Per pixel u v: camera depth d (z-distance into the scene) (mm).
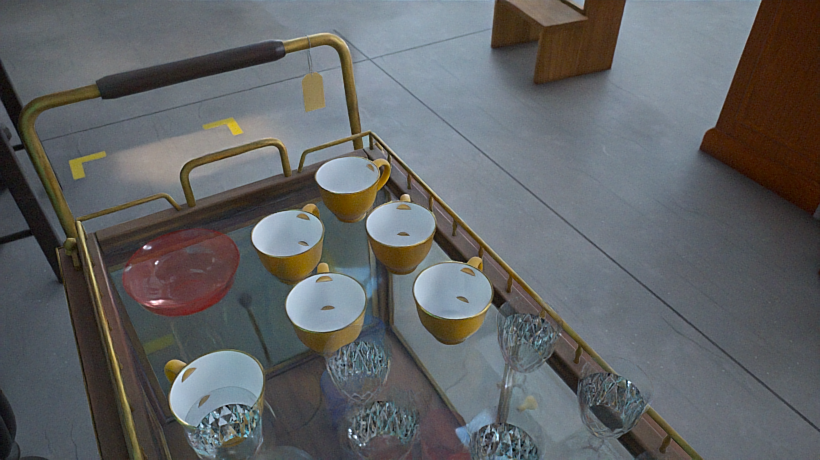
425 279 577
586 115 2006
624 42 2442
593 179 1735
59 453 1098
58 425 1141
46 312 1354
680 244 1526
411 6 2734
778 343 1289
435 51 2378
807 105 1544
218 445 473
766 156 1684
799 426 1140
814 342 1291
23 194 1259
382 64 2291
